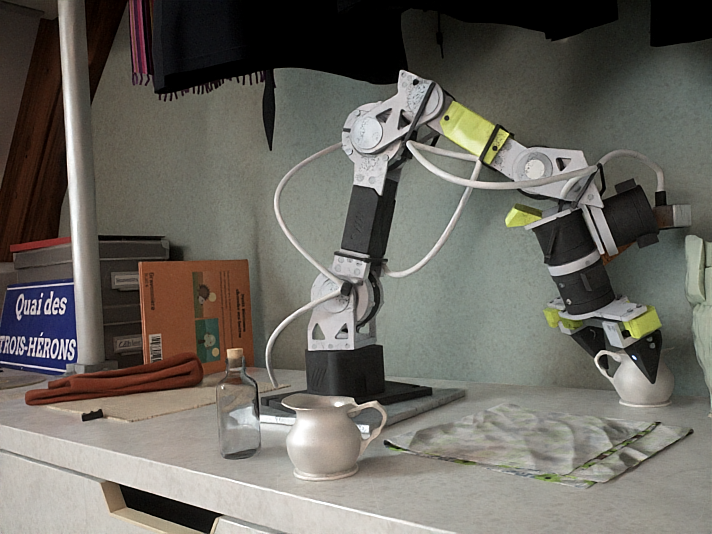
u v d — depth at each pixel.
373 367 0.826
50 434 0.790
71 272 1.390
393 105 0.779
